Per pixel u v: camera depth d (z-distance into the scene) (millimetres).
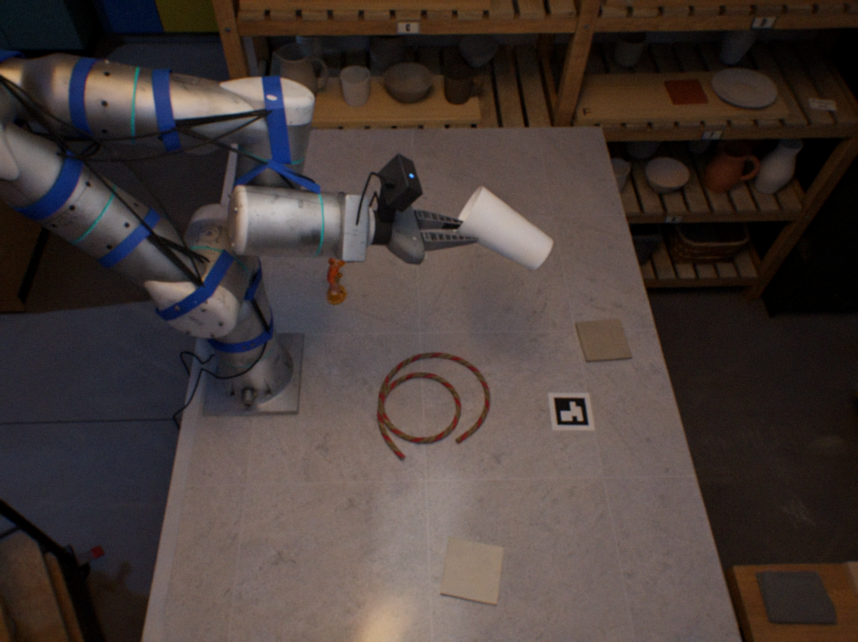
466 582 1241
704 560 1277
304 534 1298
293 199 1002
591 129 1945
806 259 2436
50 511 2232
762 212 2324
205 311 1076
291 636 1199
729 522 2228
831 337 2632
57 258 2819
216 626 1207
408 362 1500
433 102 2042
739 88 2074
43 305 2687
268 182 1039
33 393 2471
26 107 922
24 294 2685
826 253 2345
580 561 1274
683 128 2028
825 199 2281
